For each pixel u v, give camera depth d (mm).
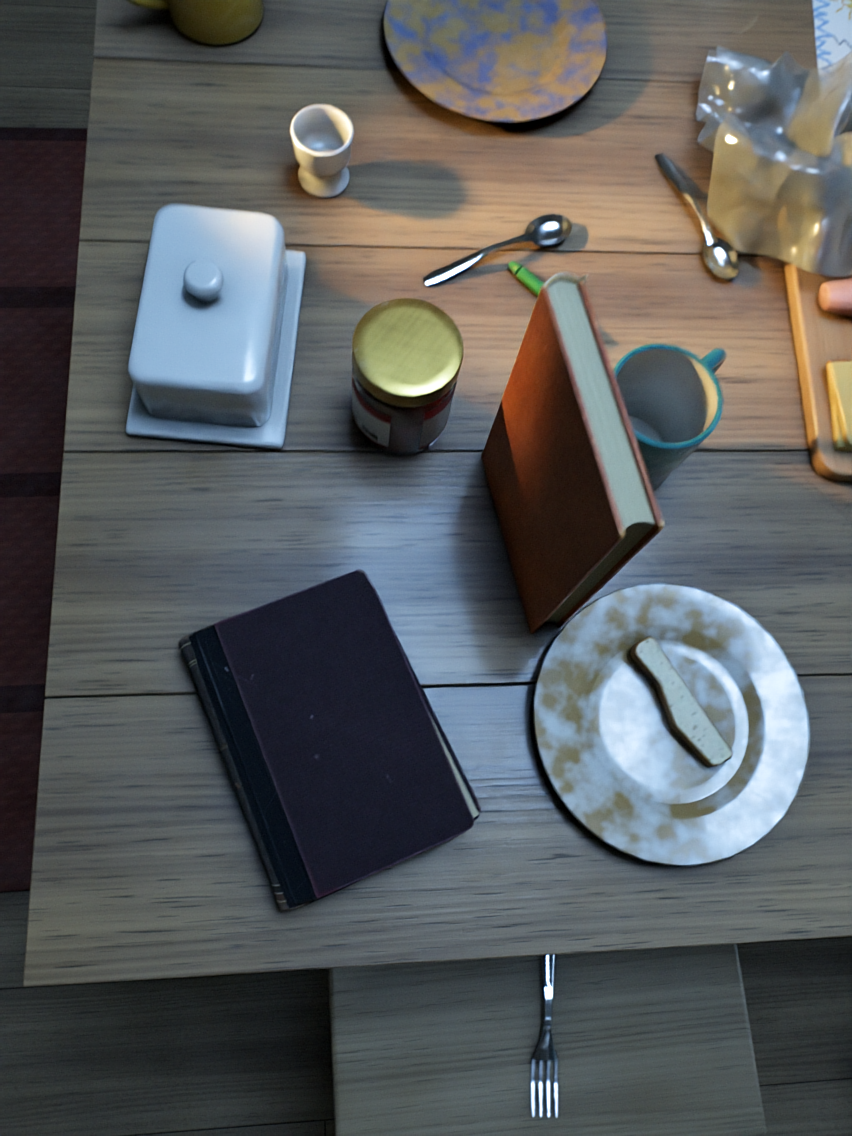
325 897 578
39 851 569
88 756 588
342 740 579
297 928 571
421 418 628
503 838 599
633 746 617
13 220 1526
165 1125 1183
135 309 681
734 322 730
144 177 715
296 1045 1224
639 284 731
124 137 723
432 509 659
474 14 785
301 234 714
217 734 575
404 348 581
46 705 594
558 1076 826
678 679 618
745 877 607
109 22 753
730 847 595
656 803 606
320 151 711
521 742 618
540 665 634
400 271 713
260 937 567
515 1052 828
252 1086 1205
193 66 749
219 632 590
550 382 482
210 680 583
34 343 1467
